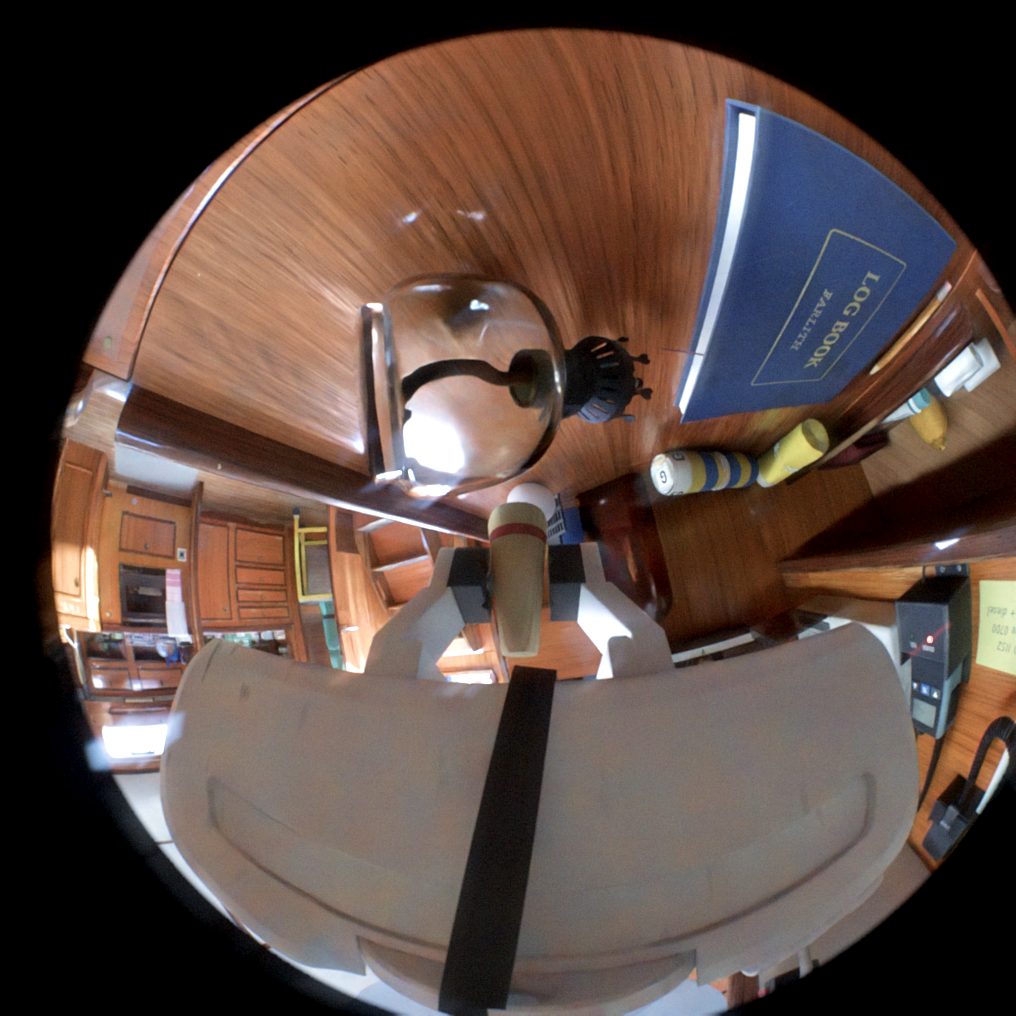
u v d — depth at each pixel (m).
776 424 0.271
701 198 0.054
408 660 0.060
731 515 0.515
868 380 0.171
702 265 0.089
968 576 0.073
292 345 0.081
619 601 0.075
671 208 0.061
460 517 0.358
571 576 0.082
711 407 0.190
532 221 0.067
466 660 2.208
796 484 0.485
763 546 0.493
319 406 0.125
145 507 0.640
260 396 0.095
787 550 0.479
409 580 2.118
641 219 0.068
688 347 0.148
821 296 0.077
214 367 0.061
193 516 0.984
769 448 0.348
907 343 0.099
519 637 0.077
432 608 0.073
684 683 0.050
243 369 0.074
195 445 0.074
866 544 0.290
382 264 0.067
